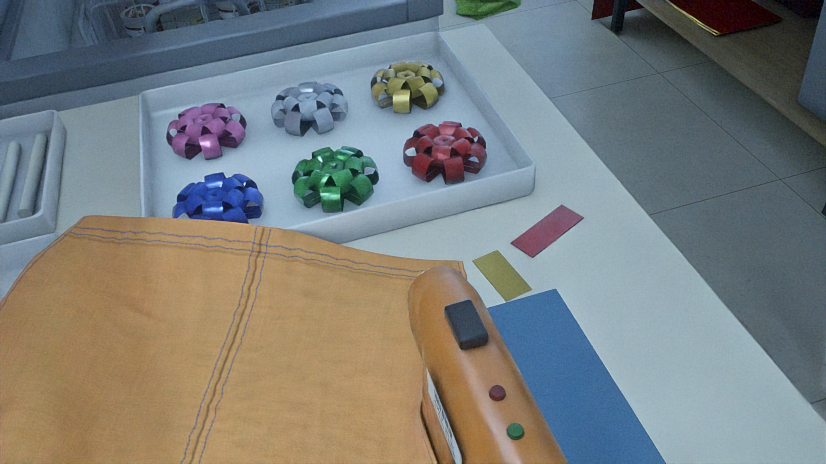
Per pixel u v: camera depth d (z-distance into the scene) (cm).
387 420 39.9
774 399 39.9
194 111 61.0
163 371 43.0
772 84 190.3
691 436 38.5
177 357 43.7
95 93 79.2
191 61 80.2
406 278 48.3
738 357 42.1
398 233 52.0
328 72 68.2
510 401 24.1
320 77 68.2
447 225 52.3
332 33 83.2
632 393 40.8
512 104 63.7
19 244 49.6
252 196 52.7
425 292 28.5
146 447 39.2
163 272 47.0
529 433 23.1
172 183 57.6
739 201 180.0
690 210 178.6
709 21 216.9
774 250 166.6
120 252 48.2
